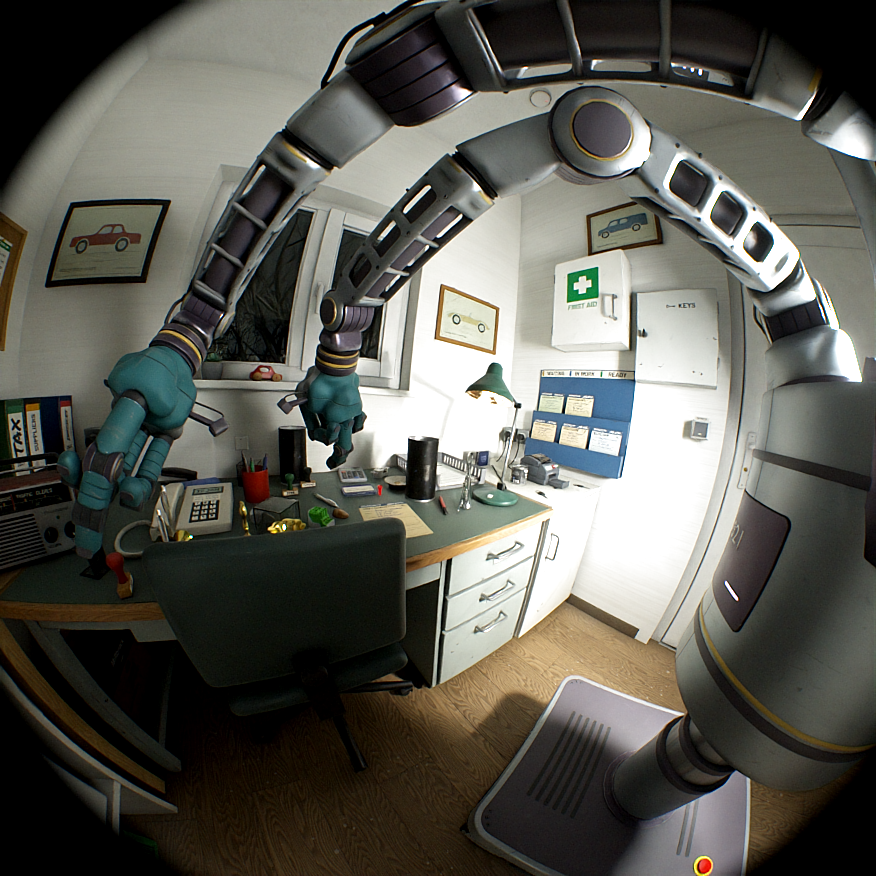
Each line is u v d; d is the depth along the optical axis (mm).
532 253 1368
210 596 202
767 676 86
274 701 296
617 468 1014
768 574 132
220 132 337
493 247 1307
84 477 92
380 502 754
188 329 224
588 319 1011
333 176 701
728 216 150
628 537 1023
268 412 812
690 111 346
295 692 331
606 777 242
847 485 70
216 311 266
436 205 228
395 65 74
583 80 70
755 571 150
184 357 224
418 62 74
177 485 434
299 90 412
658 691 605
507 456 916
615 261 865
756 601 135
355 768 352
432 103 116
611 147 136
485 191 219
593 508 1121
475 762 442
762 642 108
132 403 146
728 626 159
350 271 324
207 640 194
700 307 673
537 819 179
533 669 824
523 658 886
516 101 612
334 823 191
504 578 747
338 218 845
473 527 657
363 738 481
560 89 494
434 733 539
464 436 1432
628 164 147
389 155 798
